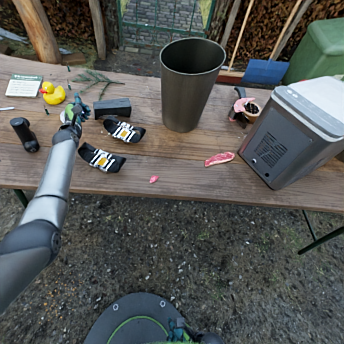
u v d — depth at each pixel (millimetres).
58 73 1087
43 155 802
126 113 937
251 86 2571
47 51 2191
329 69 2170
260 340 1199
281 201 802
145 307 1167
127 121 952
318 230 1594
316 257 1481
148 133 925
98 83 1079
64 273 1258
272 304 1292
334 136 581
